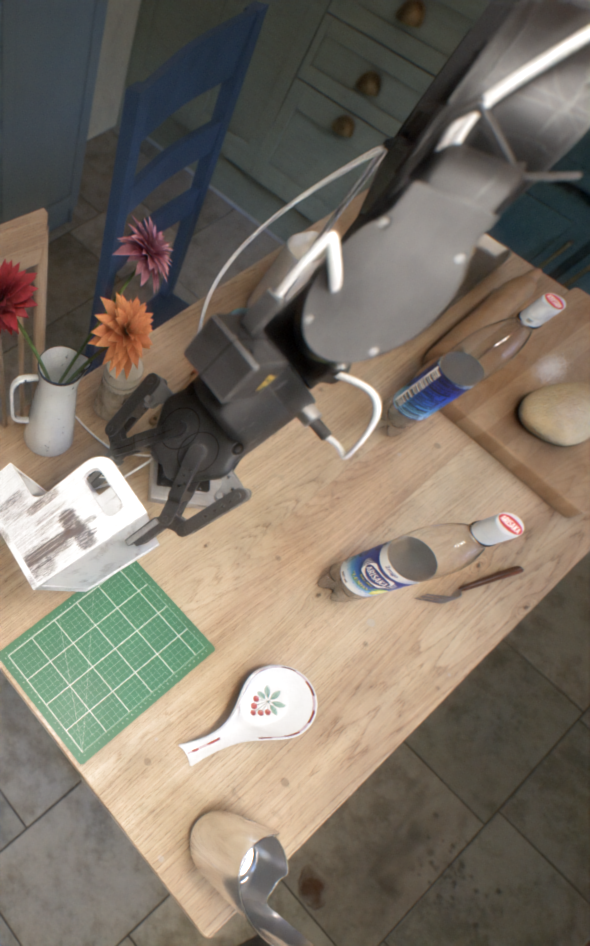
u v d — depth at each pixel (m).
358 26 1.318
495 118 0.167
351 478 0.676
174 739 0.568
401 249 0.167
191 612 0.616
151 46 1.781
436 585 0.627
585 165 1.284
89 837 1.227
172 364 0.737
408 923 1.170
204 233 1.885
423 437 0.697
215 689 0.586
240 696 0.553
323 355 0.195
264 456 0.687
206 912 0.514
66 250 1.858
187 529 0.320
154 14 1.710
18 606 0.618
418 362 0.739
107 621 0.609
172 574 0.632
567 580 1.442
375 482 0.674
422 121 0.310
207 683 0.588
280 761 0.560
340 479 0.676
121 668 0.591
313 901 1.184
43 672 0.589
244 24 0.722
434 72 1.257
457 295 0.774
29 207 1.699
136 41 1.808
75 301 1.778
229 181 1.887
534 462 0.659
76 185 1.749
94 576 0.476
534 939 1.160
